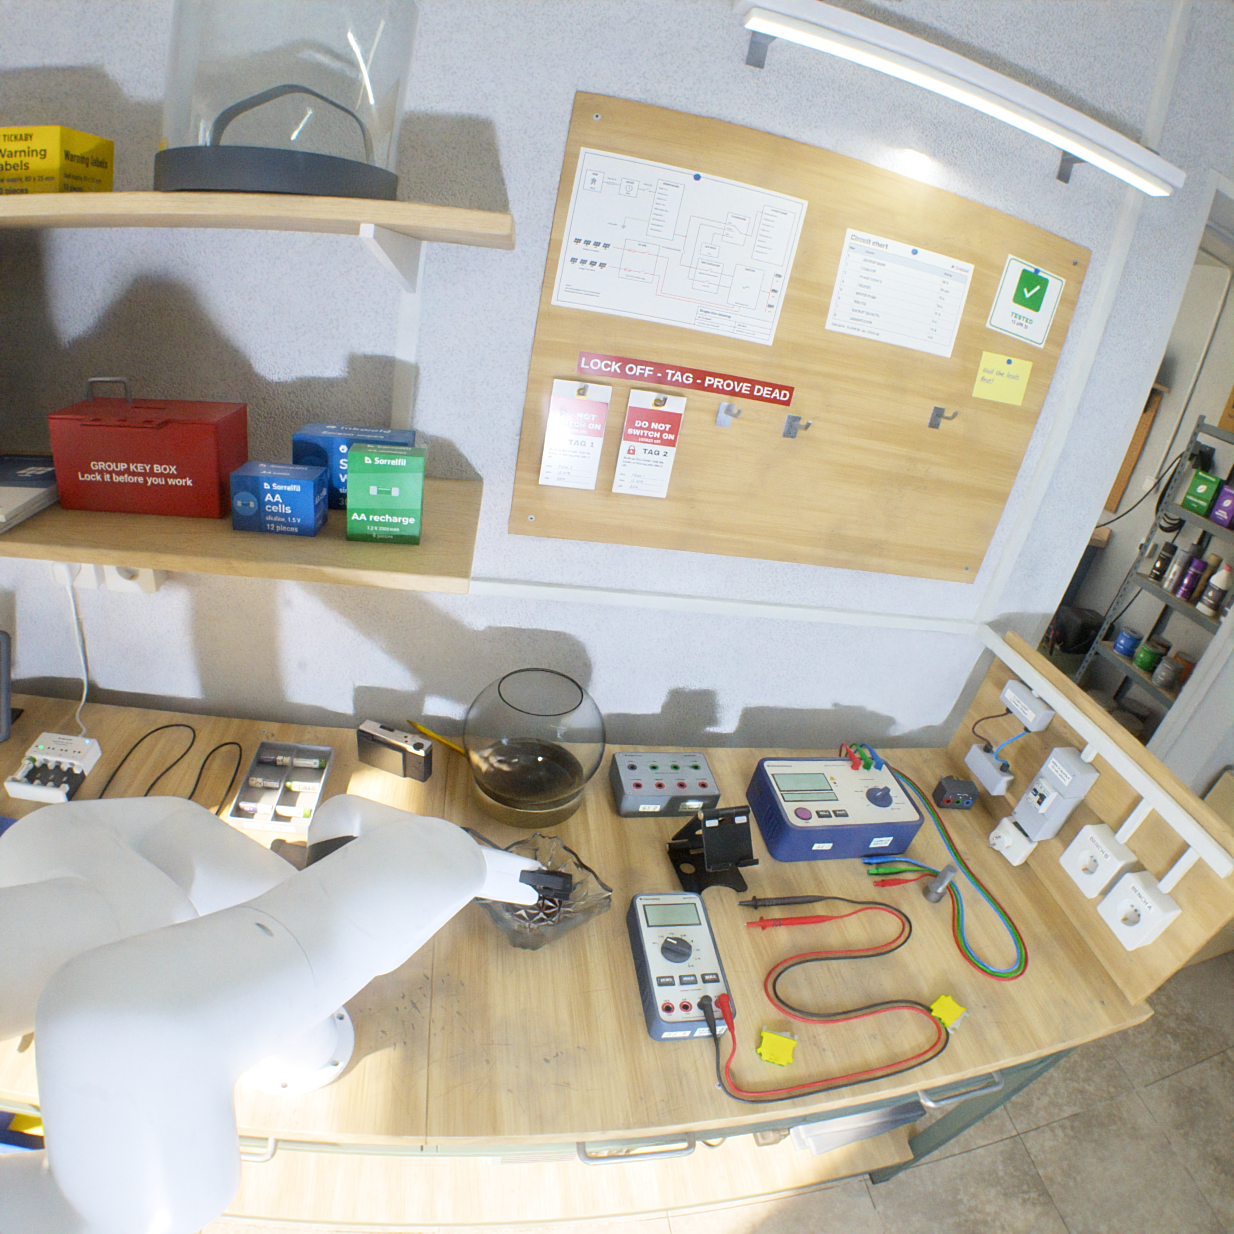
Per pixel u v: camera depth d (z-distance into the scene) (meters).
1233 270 2.411
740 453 0.933
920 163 0.758
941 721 1.294
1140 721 2.816
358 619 0.990
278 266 0.724
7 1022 0.224
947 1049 0.661
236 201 0.427
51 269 0.659
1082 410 0.980
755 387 0.886
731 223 0.769
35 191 0.429
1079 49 0.679
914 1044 0.667
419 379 0.828
